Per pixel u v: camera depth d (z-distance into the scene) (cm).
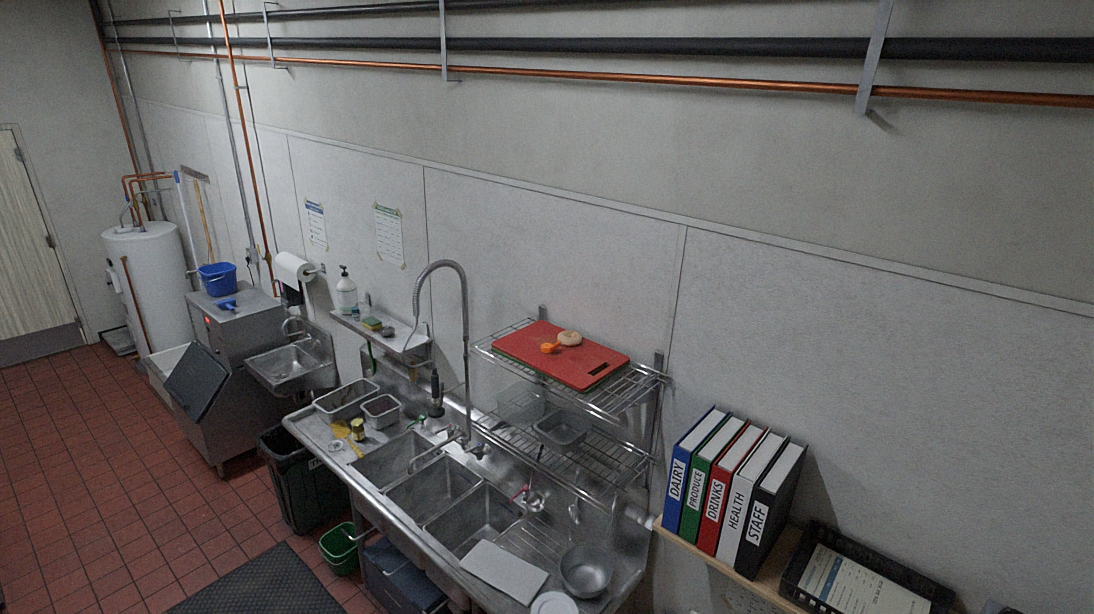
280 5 263.4
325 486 322.3
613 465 201.7
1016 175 104.4
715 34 133.6
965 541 129.1
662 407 178.4
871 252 124.7
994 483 121.7
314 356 346.5
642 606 213.8
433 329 256.2
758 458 142.3
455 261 229.7
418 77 211.5
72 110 463.0
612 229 171.0
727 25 131.1
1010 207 106.3
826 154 125.0
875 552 143.0
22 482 353.8
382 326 265.6
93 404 433.1
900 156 115.7
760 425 156.4
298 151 294.1
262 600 282.3
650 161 155.4
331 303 321.5
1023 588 123.9
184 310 474.6
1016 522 121.0
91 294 509.8
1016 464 117.9
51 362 488.2
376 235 265.8
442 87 204.1
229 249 412.4
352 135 254.3
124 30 427.5
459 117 202.6
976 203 109.6
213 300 358.3
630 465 195.8
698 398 167.9
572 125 169.7
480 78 189.9
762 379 151.8
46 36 438.4
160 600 281.3
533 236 194.9
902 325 124.8
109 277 444.8
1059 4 94.3
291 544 315.9
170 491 350.7
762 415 155.0
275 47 278.3
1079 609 117.9
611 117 159.7
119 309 530.2
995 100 99.3
